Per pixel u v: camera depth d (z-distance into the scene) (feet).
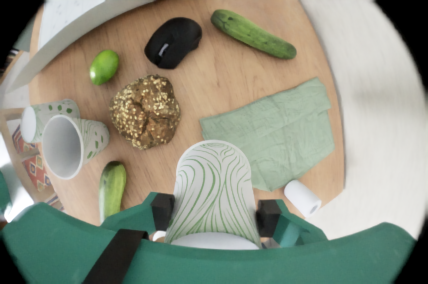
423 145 0.300
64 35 0.390
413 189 0.409
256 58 0.858
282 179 1.054
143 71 0.777
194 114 0.877
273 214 0.255
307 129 1.012
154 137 0.773
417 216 0.320
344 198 1.309
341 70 0.891
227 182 0.336
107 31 0.665
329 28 0.755
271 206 0.275
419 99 0.259
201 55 0.809
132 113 0.693
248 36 0.715
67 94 0.705
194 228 0.225
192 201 0.286
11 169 0.686
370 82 0.660
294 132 0.998
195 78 0.834
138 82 0.713
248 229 0.239
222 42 0.807
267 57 0.866
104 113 0.787
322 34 0.864
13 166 0.696
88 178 0.843
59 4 0.428
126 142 0.845
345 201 1.297
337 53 0.837
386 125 0.640
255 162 0.987
